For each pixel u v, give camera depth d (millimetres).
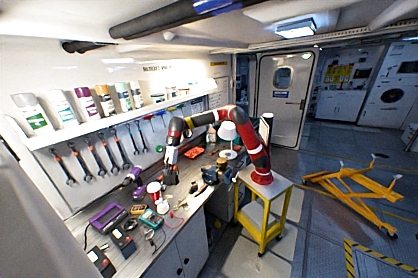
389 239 1677
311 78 2704
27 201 82
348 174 1862
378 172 2587
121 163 1200
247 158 2341
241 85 5808
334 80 4540
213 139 1979
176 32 760
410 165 2699
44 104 808
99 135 1021
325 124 4518
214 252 1657
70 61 854
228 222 1958
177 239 1040
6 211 76
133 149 1244
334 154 3127
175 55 1422
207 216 1972
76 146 933
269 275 1450
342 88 4522
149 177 1435
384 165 2733
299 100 2941
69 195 971
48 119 749
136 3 407
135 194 1168
